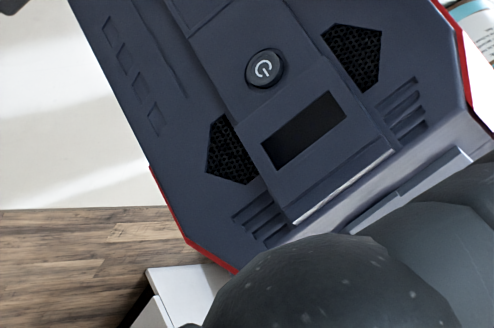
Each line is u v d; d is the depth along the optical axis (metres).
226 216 0.238
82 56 0.435
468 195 0.069
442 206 0.068
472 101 0.215
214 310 0.067
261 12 0.249
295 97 0.232
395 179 0.226
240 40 0.250
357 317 0.060
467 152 0.232
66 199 0.520
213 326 0.065
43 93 0.443
